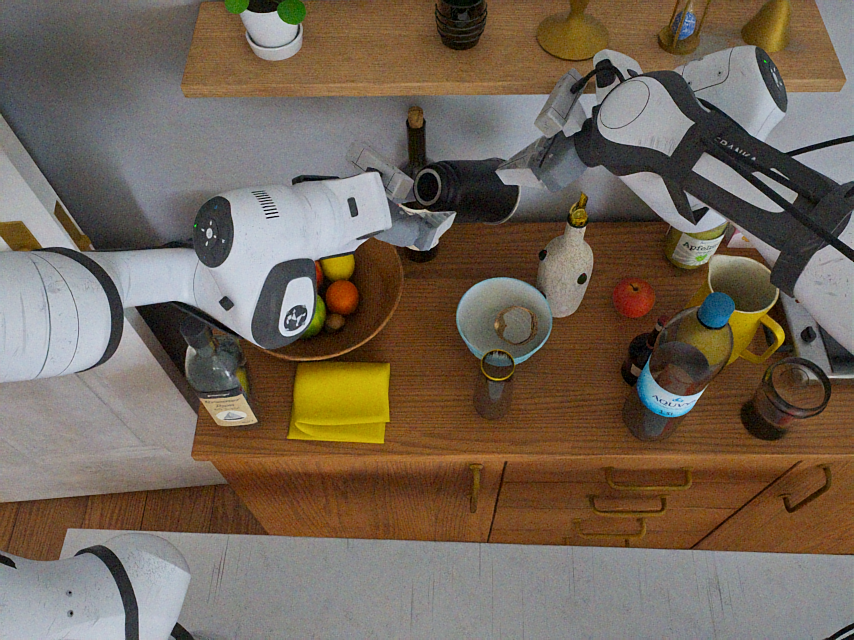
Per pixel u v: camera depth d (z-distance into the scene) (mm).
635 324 1216
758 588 1069
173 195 1306
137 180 1272
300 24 908
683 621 1048
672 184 611
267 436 1127
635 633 1042
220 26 938
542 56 901
